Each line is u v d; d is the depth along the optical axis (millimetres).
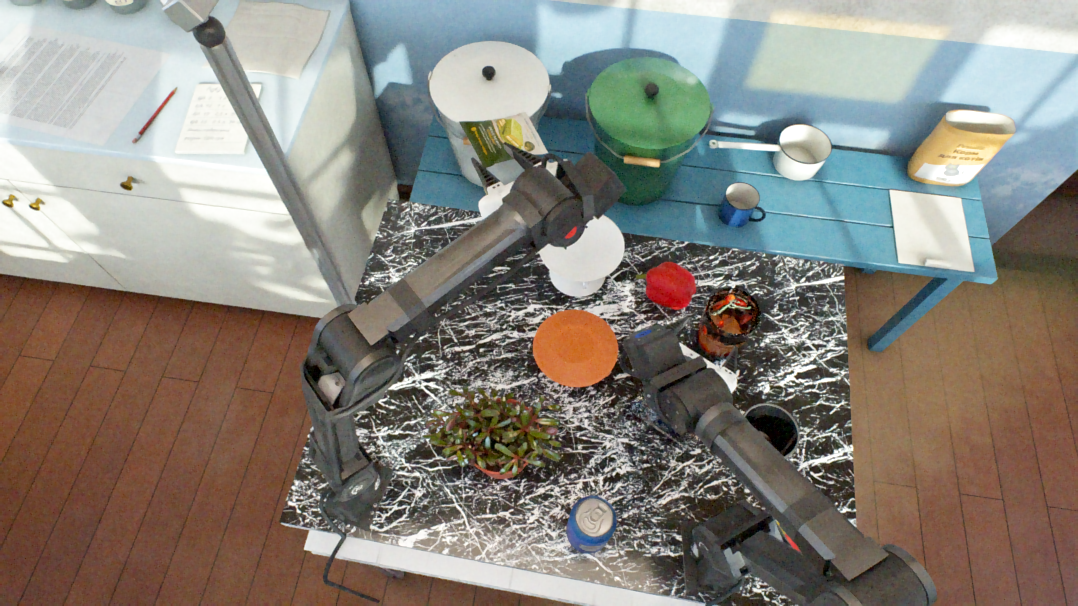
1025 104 1647
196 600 1766
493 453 964
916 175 1763
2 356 2095
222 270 1885
